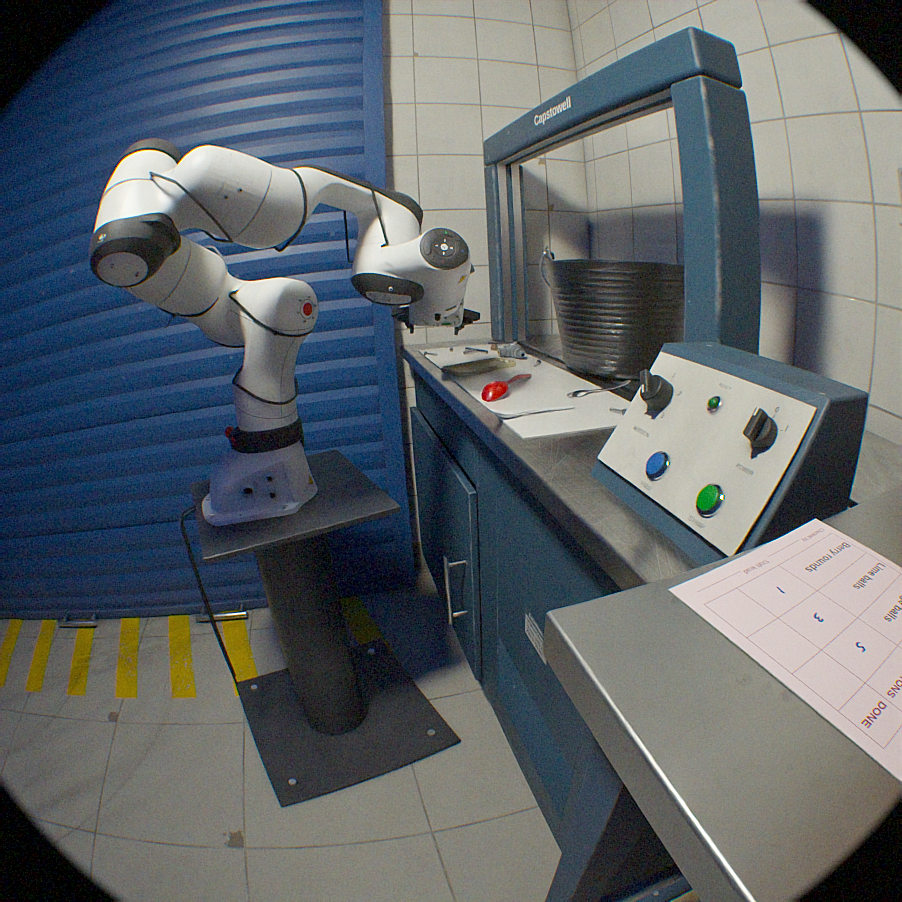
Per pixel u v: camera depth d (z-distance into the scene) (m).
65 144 0.970
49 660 1.176
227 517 0.829
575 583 0.571
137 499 1.382
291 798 0.881
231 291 0.775
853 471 0.359
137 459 1.341
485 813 0.871
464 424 0.975
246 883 0.652
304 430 1.456
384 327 1.400
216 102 1.088
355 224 1.319
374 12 1.057
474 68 1.265
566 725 0.631
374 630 1.482
